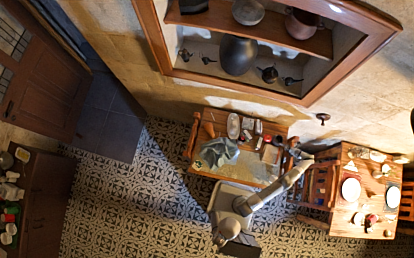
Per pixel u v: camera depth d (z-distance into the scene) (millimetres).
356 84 824
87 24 833
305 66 1120
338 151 1630
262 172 1487
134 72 1297
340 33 721
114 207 2116
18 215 1283
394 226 1387
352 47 620
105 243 2012
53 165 1712
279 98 1152
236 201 1321
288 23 727
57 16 1826
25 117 1417
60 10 1783
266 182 1471
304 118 1387
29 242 1391
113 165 2226
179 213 2125
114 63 1216
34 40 1310
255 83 1122
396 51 546
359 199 1451
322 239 2066
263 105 1357
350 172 1500
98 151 2173
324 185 1466
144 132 2323
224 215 1383
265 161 1483
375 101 895
